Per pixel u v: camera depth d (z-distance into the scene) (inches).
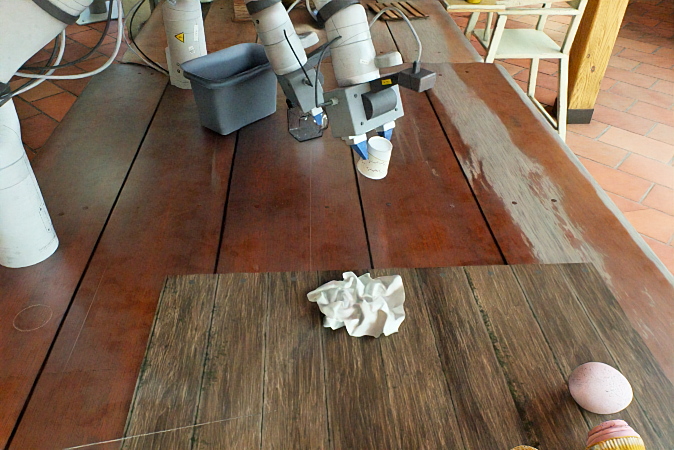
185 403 26.12
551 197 40.99
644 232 89.12
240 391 26.73
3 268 33.39
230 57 48.94
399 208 39.43
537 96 130.82
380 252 35.47
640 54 155.55
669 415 26.23
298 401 26.36
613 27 107.26
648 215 92.94
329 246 35.78
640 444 22.66
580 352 29.17
